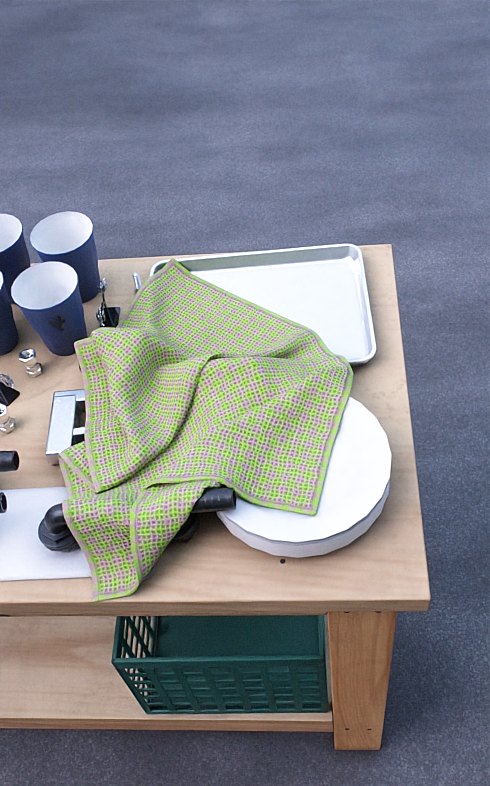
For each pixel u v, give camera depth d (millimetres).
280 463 994
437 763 1543
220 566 965
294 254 1256
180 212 2623
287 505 957
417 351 2163
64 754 1627
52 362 1196
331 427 1015
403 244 2420
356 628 1069
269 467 991
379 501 937
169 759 1600
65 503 946
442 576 1770
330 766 1560
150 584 961
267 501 962
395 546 957
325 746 1583
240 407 1030
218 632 1534
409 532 966
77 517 938
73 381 1169
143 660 1234
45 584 976
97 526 941
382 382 1107
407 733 1581
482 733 1567
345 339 1160
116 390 1059
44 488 1058
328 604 935
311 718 1425
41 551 1002
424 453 1967
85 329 1197
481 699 1605
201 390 1054
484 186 2540
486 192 2522
